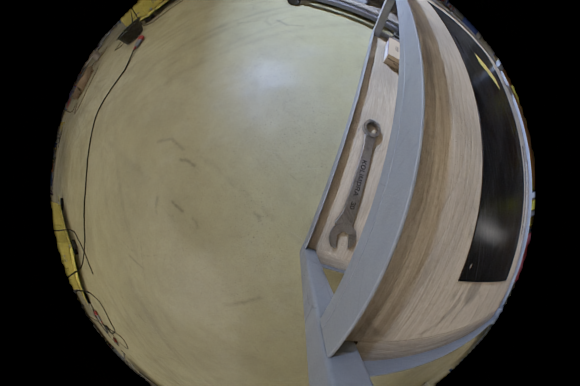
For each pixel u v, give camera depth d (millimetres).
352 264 134
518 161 114
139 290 646
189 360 605
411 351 103
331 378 62
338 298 127
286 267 658
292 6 770
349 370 70
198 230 671
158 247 667
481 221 111
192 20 787
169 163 694
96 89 792
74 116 806
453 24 144
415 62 111
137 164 699
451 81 125
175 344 617
